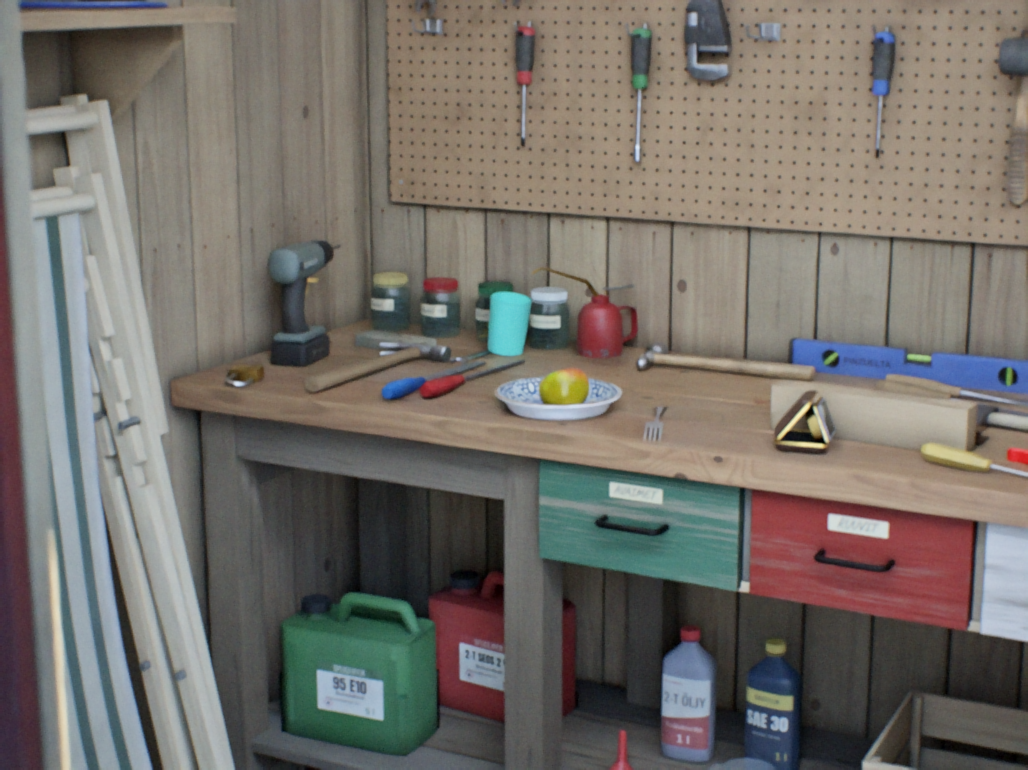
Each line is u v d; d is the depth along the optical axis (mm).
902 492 2381
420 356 3103
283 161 3181
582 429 2635
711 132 3037
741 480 2491
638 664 3239
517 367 3048
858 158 2923
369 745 3059
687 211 3089
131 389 2671
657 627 3204
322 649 3056
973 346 2921
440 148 3299
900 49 2853
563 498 2661
